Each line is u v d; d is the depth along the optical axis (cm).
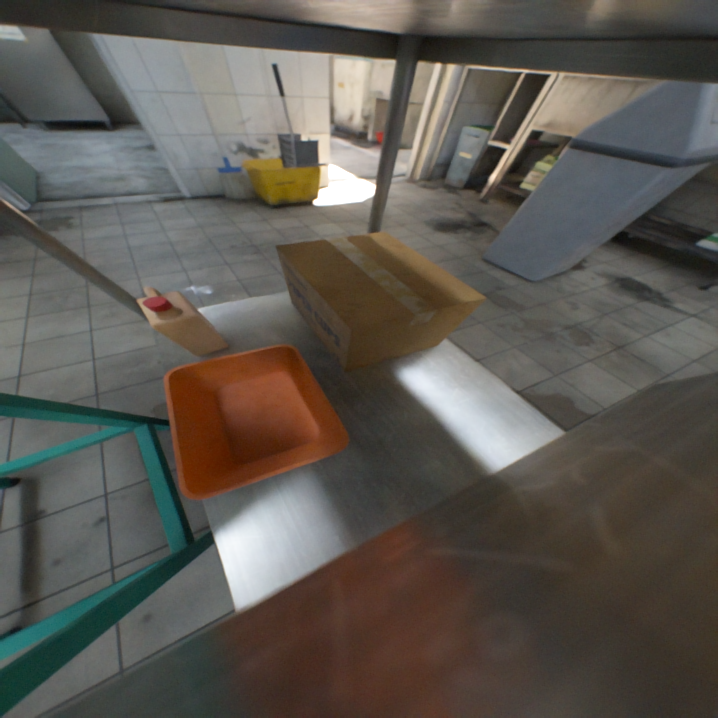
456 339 97.1
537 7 16.2
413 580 5.5
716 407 8.0
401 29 31.3
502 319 106.5
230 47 121.6
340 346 51.7
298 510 42.8
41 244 42.8
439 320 49.9
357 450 50.0
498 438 53.2
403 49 37.6
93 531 53.2
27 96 245.3
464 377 63.3
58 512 55.0
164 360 61.7
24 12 26.3
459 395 59.7
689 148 70.0
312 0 19.5
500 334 100.3
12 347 83.2
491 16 19.9
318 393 47.3
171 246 130.6
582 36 25.5
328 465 47.8
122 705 5.3
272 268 122.3
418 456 49.8
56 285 105.1
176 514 46.2
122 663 42.1
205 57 121.6
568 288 125.0
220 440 48.1
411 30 31.4
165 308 45.5
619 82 116.9
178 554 40.3
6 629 43.8
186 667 5.7
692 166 79.4
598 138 80.8
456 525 7.2
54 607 45.8
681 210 157.1
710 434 6.6
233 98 138.0
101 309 97.2
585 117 131.1
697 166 81.6
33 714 38.5
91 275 51.0
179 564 39.2
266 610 6.7
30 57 227.1
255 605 7.2
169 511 46.5
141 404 72.5
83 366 79.9
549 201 100.3
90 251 123.4
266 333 69.5
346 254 54.8
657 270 142.3
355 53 38.3
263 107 145.9
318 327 60.9
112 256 121.5
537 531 5.5
